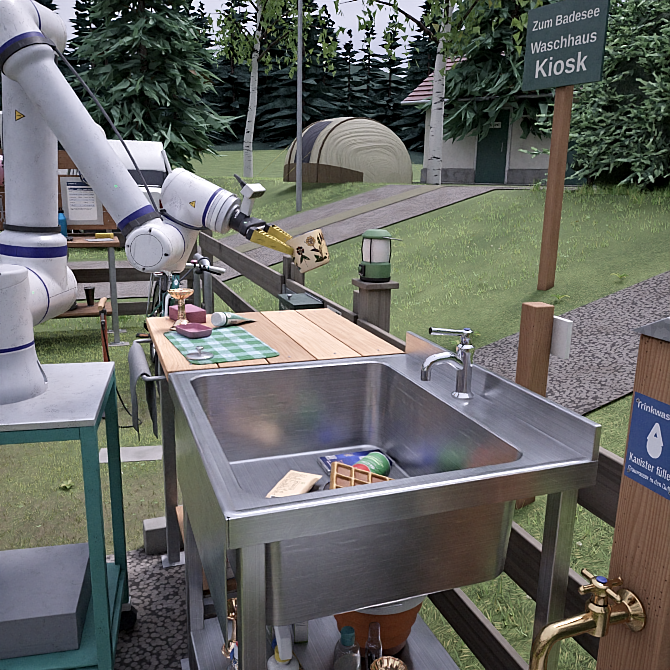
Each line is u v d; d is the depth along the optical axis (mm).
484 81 17653
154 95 18557
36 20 1408
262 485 1449
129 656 1816
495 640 1598
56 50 1394
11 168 1514
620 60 7061
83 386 1546
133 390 1740
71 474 2905
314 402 1605
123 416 3611
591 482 1086
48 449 3162
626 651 911
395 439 1574
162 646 1857
